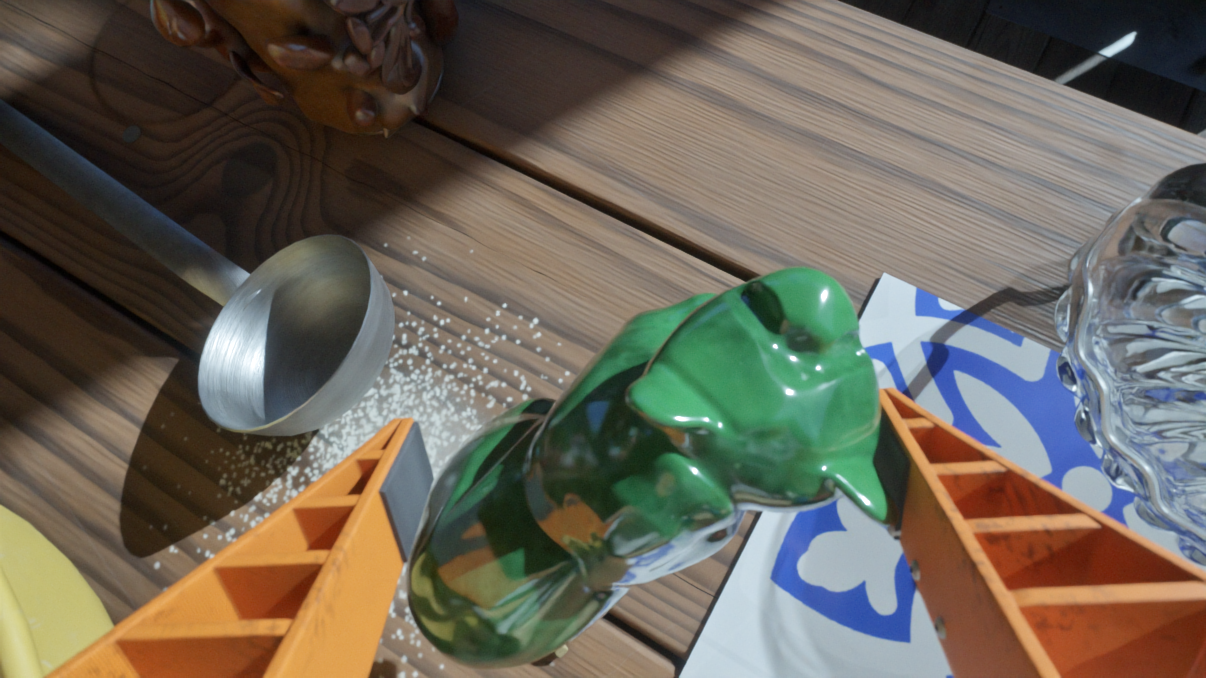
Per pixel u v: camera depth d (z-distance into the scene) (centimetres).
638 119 27.3
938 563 10.5
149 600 23.9
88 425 26.0
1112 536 9.6
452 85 28.6
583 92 27.9
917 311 24.0
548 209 26.6
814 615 21.6
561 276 25.8
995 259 24.4
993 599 8.8
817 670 21.2
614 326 25.1
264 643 9.5
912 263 24.6
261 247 27.4
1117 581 9.7
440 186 27.4
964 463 11.1
